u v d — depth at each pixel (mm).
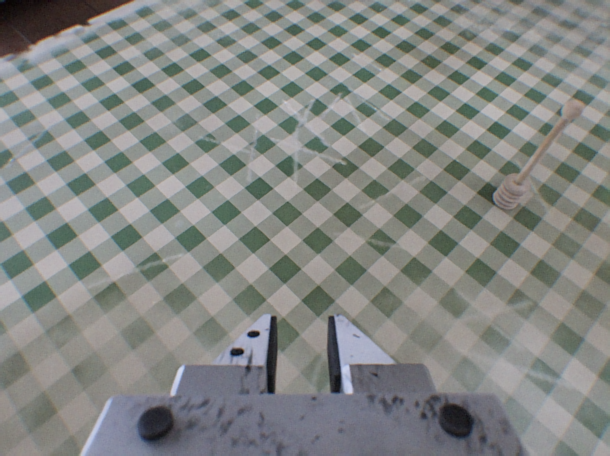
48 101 405
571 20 505
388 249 329
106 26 471
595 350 291
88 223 333
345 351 111
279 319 296
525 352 288
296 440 71
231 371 97
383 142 389
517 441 72
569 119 269
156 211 341
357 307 302
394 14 501
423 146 388
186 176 361
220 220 338
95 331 287
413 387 93
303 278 313
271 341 120
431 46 469
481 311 303
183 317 294
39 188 350
